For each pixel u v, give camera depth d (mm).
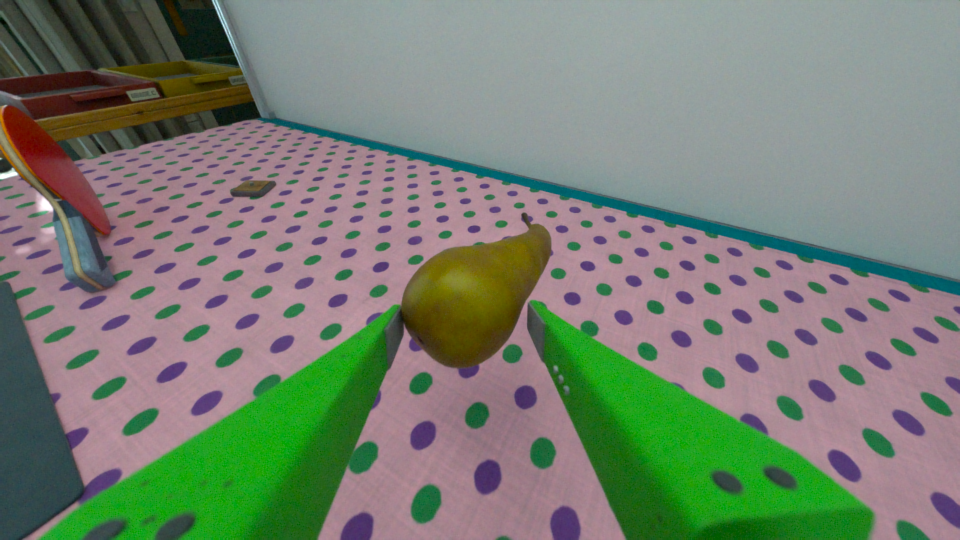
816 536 51
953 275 378
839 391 262
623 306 333
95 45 1556
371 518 191
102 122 756
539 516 194
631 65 417
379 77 620
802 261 399
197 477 56
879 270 390
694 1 356
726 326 314
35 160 333
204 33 2030
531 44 460
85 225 347
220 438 66
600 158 503
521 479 209
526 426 235
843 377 272
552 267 380
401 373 267
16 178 540
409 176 574
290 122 823
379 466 213
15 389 246
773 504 51
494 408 246
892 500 203
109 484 202
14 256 377
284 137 727
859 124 347
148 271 361
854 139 356
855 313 331
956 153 325
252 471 57
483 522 191
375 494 201
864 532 52
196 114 2114
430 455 219
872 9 301
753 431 67
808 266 392
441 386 259
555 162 543
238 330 299
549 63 462
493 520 192
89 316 308
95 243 346
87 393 248
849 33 316
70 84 969
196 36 2000
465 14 480
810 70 343
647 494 60
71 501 192
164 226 433
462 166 618
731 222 463
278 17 658
